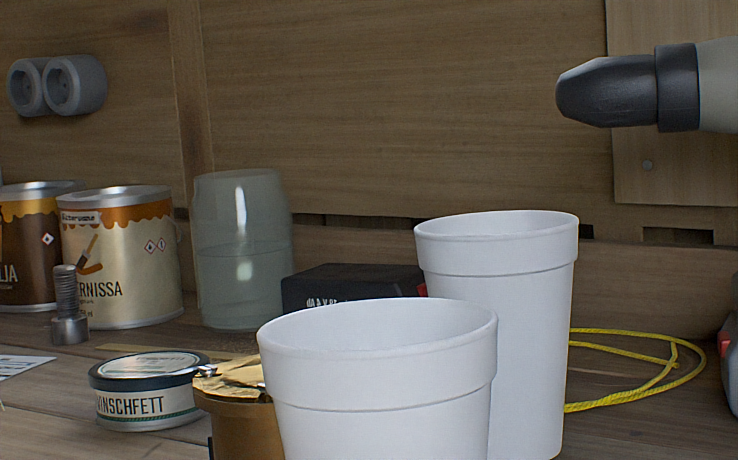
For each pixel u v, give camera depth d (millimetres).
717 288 988
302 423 493
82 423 904
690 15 975
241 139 1307
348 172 1227
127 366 904
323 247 1231
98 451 838
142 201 1191
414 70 1160
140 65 1382
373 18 1179
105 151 1440
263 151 1291
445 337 550
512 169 1112
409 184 1184
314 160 1251
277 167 1282
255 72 1280
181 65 1344
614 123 813
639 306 1032
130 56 1390
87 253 1189
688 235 1076
